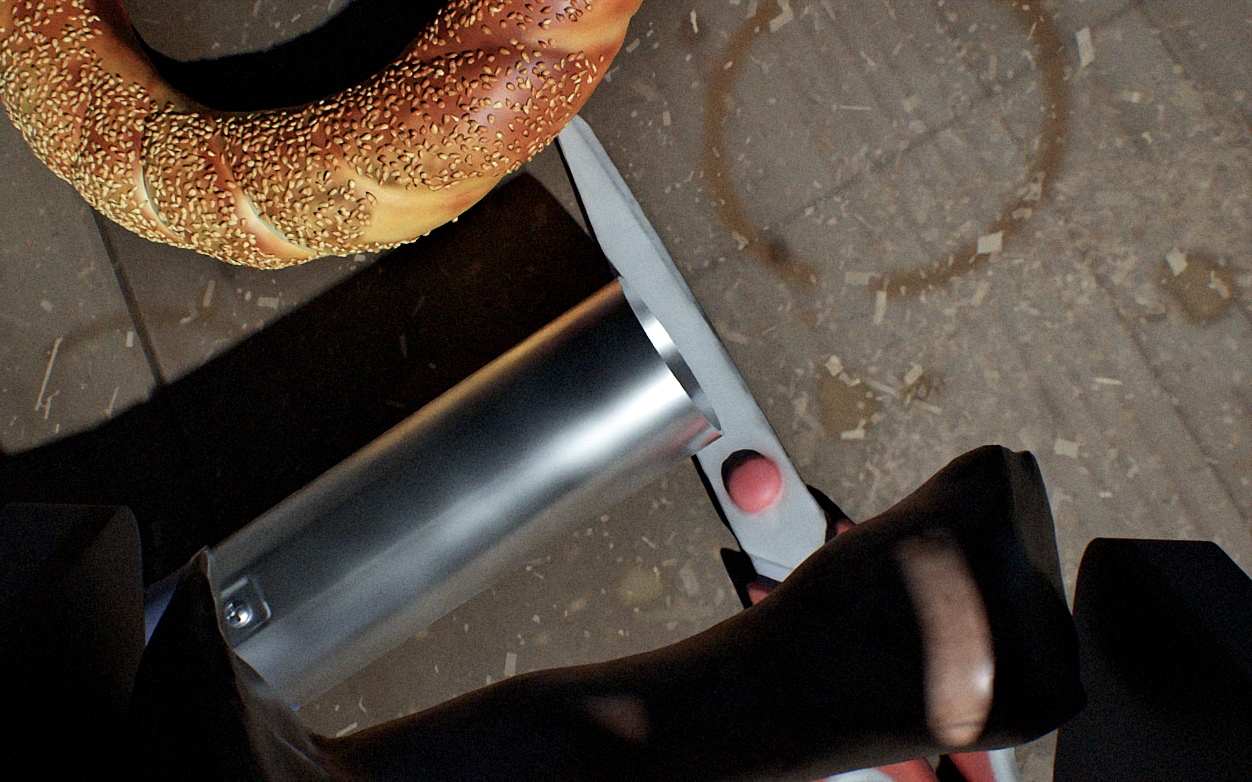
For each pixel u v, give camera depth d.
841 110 0.330
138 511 0.376
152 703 0.088
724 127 0.339
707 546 0.325
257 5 0.388
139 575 0.103
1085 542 0.298
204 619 0.085
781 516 0.312
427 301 0.357
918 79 0.325
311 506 0.304
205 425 0.373
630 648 0.326
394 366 0.358
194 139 0.351
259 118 0.349
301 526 0.303
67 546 0.092
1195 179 0.302
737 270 0.332
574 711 0.094
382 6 0.375
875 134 0.326
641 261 0.335
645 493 0.331
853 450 0.317
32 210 0.403
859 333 0.321
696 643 0.097
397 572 0.298
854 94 0.330
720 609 0.321
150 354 0.388
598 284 0.343
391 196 0.337
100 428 0.384
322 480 0.309
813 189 0.329
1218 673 0.082
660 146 0.343
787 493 0.313
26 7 0.371
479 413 0.297
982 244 0.314
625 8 0.330
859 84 0.330
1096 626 0.100
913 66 0.326
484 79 0.325
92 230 0.397
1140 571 0.094
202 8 0.395
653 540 0.329
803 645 0.092
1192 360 0.297
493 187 0.348
